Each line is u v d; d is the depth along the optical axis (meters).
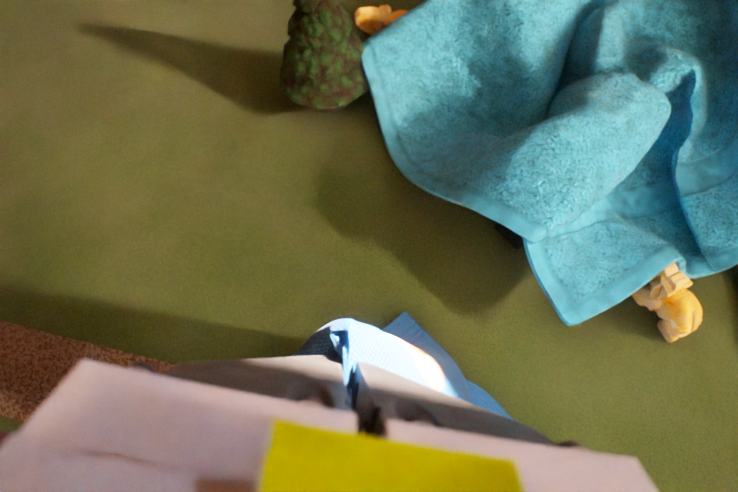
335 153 0.409
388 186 0.394
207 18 0.489
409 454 0.064
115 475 0.064
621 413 0.313
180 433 0.075
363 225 0.379
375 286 0.357
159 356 0.339
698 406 0.312
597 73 0.358
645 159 0.378
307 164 0.406
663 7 0.380
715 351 0.328
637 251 0.321
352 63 0.389
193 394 0.084
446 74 0.414
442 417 0.105
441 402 0.119
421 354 0.241
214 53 0.466
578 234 0.331
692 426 0.307
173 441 0.073
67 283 0.366
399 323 0.339
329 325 0.163
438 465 0.063
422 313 0.347
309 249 0.372
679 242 0.360
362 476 0.059
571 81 0.407
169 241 0.379
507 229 0.357
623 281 0.312
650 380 0.321
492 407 0.314
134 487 0.063
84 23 0.495
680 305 0.312
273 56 0.461
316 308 0.351
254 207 0.389
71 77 0.461
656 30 0.381
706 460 0.297
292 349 0.339
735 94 0.353
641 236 0.331
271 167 0.405
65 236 0.384
